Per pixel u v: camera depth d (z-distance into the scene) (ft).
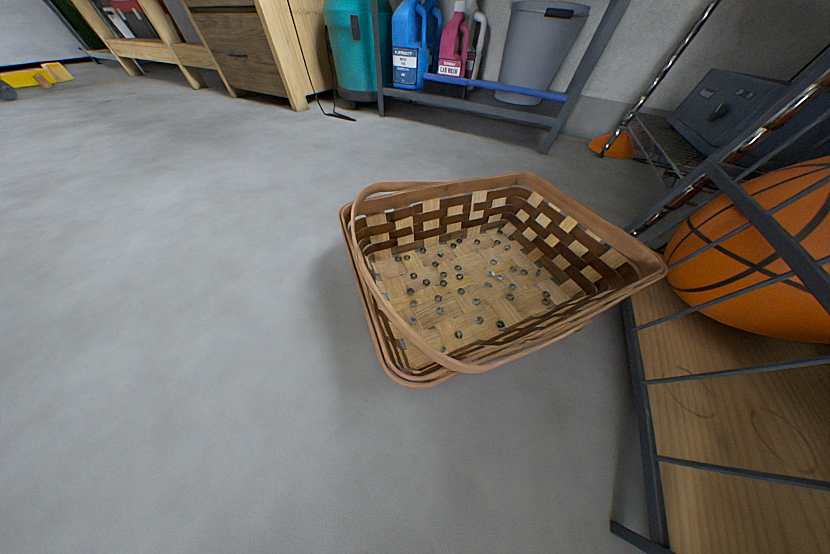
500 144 2.747
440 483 0.700
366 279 0.642
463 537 0.622
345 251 1.383
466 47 2.505
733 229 0.709
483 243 1.459
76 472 0.669
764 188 0.676
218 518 0.627
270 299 1.132
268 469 0.705
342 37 2.731
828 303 0.425
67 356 0.901
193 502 0.645
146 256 1.293
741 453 0.636
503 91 2.626
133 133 2.597
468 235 1.499
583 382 0.918
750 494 0.573
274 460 0.721
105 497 0.638
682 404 0.728
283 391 0.858
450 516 0.650
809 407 0.722
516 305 1.154
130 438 0.736
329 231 1.504
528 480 0.709
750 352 0.859
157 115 3.078
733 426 0.685
